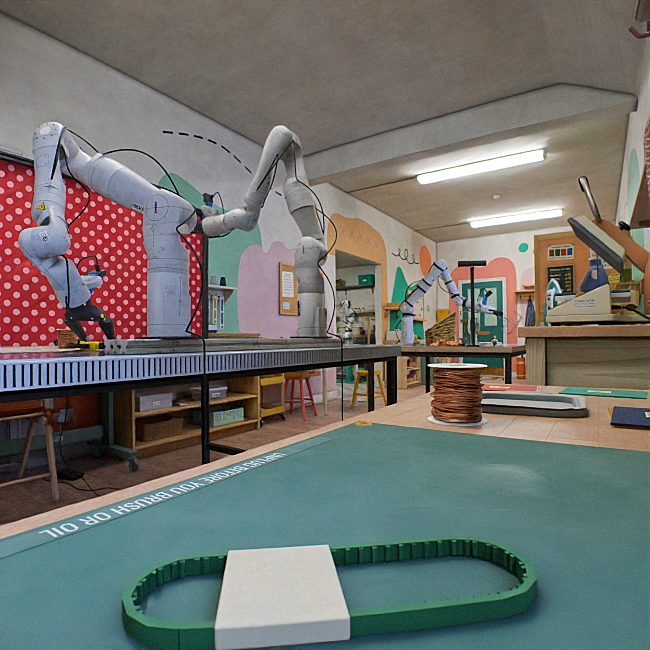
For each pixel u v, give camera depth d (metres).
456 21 2.742
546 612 0.131
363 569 0.162
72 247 1.948
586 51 2.857
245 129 4.259
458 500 0.230
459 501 0.229
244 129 4.258
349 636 0.122
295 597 0.132
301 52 3.076
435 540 0.170
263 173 1.476
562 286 4.627
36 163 0.988
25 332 1.777
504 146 4.643
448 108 3.865
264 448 0.355
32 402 2.140
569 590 0.143
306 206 1.421
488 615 0.128
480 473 0.275
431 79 3.414
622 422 0.411
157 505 0.225
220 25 2.774
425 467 0.291
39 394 0.689
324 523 0.204
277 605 0.128
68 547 0.176
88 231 2.012
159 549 0.177
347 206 6.206
